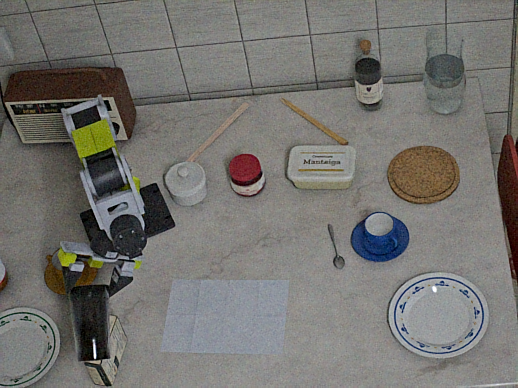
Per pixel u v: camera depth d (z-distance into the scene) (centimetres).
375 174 219.4
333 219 213.4
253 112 235.2
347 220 212.8
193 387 193.1
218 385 192.7
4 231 222.9
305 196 218.1
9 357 201.8
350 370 191.1
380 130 226.9
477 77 233.2
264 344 197.0
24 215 225.0
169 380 194.7
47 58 233.9
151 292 207.9
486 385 185.4
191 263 211.1
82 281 211.2
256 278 206.8
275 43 230.3
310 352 194.6
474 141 221.5
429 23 225.1
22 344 203.3
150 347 199.8
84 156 176.2
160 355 198.4
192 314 203.4
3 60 230.0
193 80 239.5
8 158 236.5
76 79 226.4
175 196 219.0
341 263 206.1
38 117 229.2
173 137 233.6
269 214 216.4
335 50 231.8
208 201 220.7
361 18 224.3
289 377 191.9
